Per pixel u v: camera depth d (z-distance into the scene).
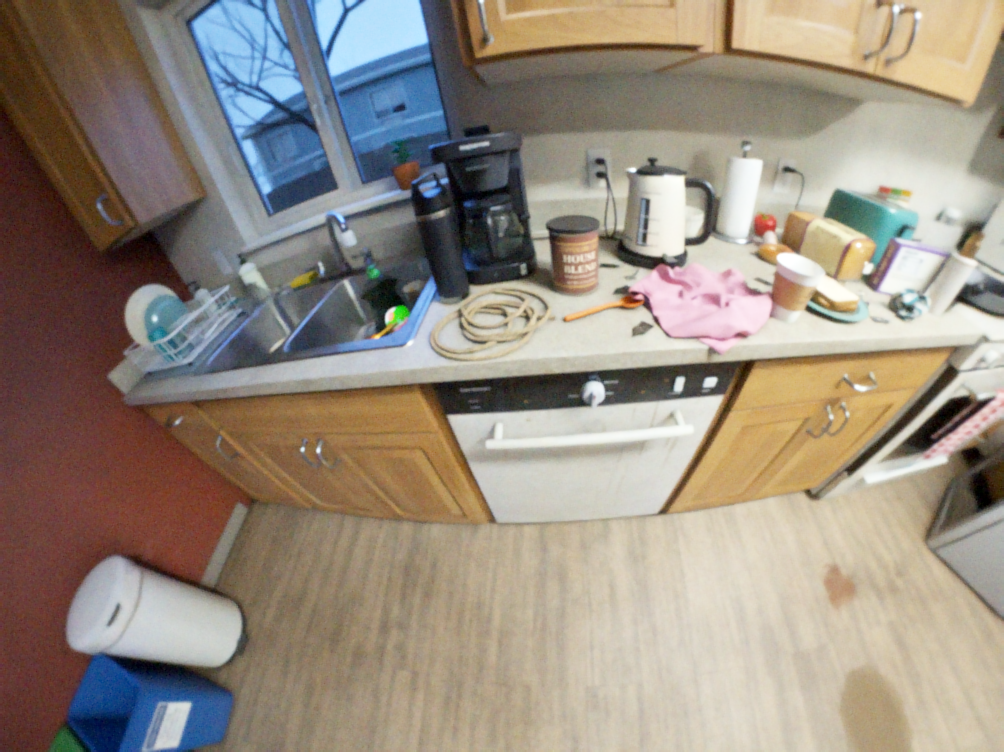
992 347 0.320
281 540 1.222
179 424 0.828
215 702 0.617
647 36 0.338
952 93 0.221
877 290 0.473
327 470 0.911
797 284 0.395
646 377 0.537
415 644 0.878
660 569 0.943
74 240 0.579
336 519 1.289
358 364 0.560
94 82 0.349
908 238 0.431
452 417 0.655
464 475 0.864
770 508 0.979
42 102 0.279
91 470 0.643
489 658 0.825
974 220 0.535
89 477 0.632
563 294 0.617
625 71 0.566
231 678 0.747
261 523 1.296
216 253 0.981
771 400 0.555
